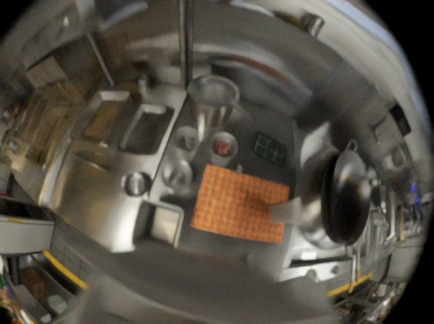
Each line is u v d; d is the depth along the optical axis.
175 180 0.505
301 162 0.606
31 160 0.464
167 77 0.621
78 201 0.457
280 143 0.574
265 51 0.364
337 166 0.461
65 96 0.493
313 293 0.053
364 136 0.430
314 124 0.595
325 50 0.232
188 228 0.458
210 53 0.446
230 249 0.439
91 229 0.429
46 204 0.414
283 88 0.491
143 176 0.506
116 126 0.552
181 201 0.485
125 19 0.297
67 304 0.602
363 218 0.362
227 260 0.056
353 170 0.445
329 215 0.389
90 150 0.529
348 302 0.593
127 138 0.540
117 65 0.553
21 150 0.420
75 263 0.967
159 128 0.525
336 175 0.484
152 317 0.055
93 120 0.577
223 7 0.243
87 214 0.445
